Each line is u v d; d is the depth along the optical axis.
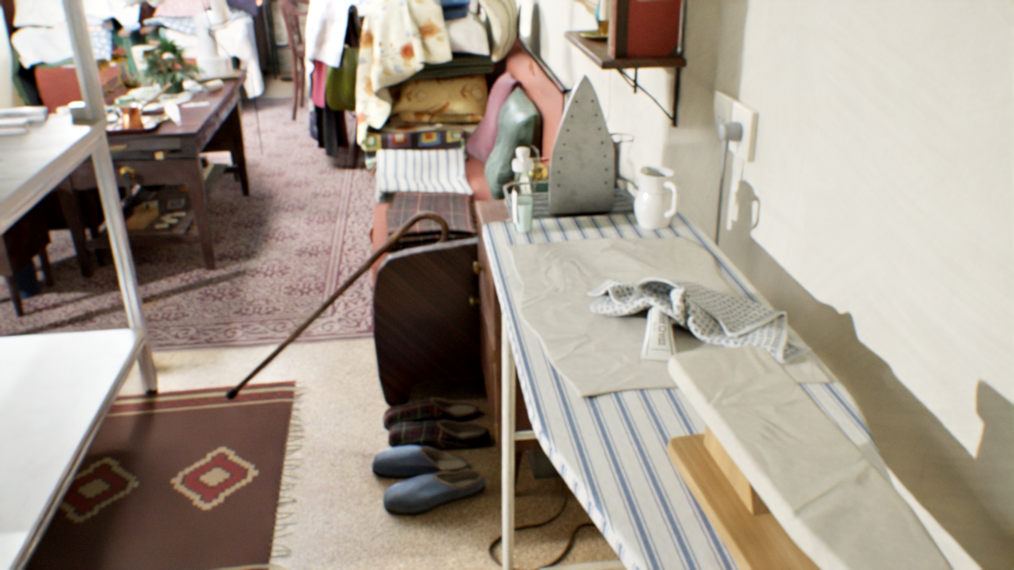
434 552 1.982
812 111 1.216
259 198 4.276
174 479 2.239
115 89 3.817
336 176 4.583
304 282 3.348
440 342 2.464
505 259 1.329
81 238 3.347
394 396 2.521
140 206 3.673
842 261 1.157
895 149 1.014
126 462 2.309
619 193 1.648
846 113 1.122
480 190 2.975
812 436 0.699
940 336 0.948
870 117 1.064
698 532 0.762
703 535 0.759
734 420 0.721
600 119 1.462
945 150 0.919
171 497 2.172
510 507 1.702
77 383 2.247
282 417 2.496
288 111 5.956
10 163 1.910
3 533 1.722
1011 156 0.819
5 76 5.634
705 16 1.621
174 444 2.381
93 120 2.261
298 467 2.280
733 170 1.528
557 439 0.894
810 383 0.986
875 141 1.056
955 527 0.943
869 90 1.062
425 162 3.100
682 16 1.754
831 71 1.154
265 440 2.391
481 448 2.347
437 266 2.366
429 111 3.484
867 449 0.869
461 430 2.388
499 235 1.422
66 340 2.465
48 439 2.018
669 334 1.069
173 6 5.982
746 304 1.139
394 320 2.419
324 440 2.394
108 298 3.247
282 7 5.357
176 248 3.692
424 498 2.091
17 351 2.411
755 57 1.402
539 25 3.594
